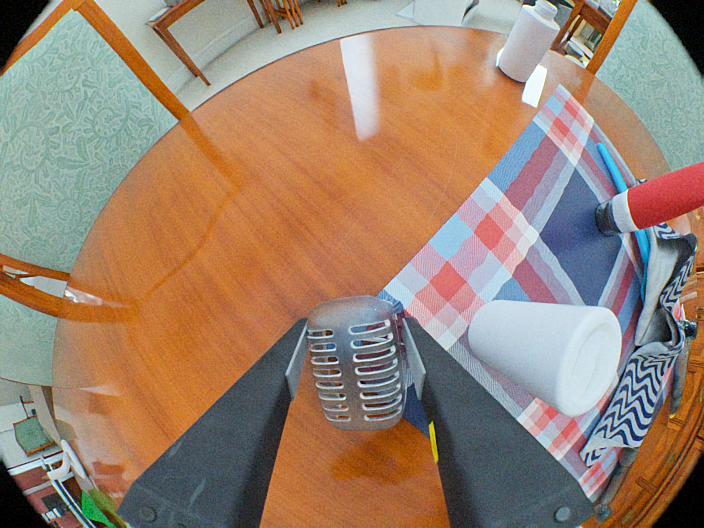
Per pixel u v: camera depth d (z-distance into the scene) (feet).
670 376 0.284
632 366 0.338
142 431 0.481
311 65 0.521
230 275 0.487
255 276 0.481
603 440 0.331
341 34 3.332
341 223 0.475
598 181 0.422
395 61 0.501
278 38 3.468
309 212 0.482
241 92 0.533
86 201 0.713
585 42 2.757
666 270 0.261
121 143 0.733
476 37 0.493
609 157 0.396
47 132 0.316
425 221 0.461
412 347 0.325
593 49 2.828
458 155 0.466
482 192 0.453
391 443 0.428
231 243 0.493
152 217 0.525
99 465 0.498
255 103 0.523
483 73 0.479
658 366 0.292
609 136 0.425
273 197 0.492
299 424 0.448
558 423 0.382
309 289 0.470
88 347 0.529
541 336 0.188
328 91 0.507
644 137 0.395
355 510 0.413
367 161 0.481
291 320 0.468
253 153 0.507
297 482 0.434
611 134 0.424
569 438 0.369
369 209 0.472
